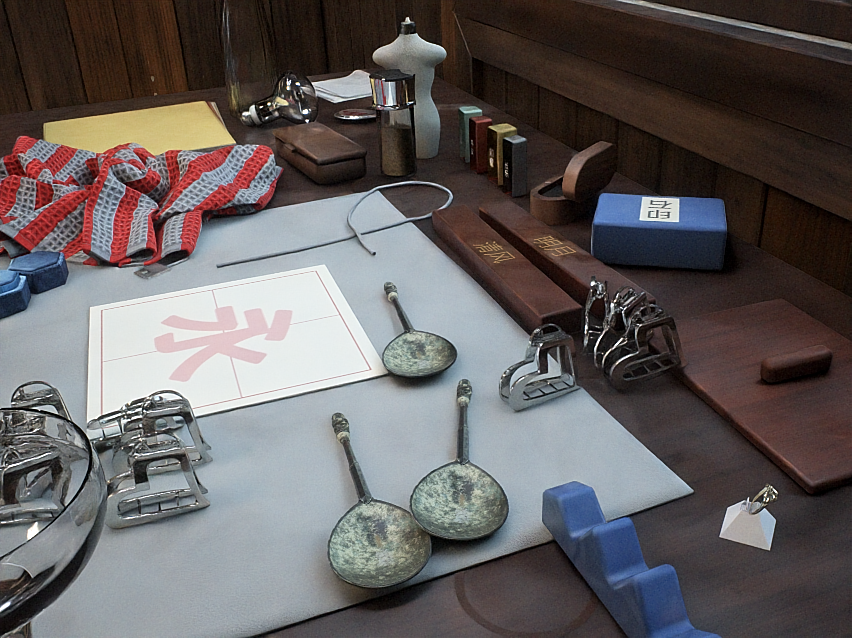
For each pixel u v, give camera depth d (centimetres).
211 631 39.3
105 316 68.2
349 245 79.4
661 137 88.1
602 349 58.6
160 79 218.9
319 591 41.2
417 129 100.6
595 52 96.1
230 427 54.0
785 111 70.0
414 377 56.5
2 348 64.8
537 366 53.3
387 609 40.3
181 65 219.2
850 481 46.3
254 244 80.8
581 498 42.2
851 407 51.6
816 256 73.3
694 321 62.1
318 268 74.5
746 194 80.3
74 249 81.2
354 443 51.8
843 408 51.5
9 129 126.0
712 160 81.2
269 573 42.5
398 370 58.1
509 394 53.2
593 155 79.1
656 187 94.2
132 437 53.5
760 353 57.7
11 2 200.0
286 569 42.6
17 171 92.3
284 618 39.8
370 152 106.3
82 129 121.4
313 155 95.1
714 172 84.2
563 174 87.0
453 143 108.0
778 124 71.7
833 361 56.3
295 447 51.7
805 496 45.9
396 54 97.1
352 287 71.3
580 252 70.6
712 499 46.1
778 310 62.9
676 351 55.6
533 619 39.3
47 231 80.9
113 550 44.5
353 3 195.1
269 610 40.3
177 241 78.0
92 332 65.9
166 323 66.6
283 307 68.1
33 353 63.9
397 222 83.0
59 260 74.4
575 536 41.2
